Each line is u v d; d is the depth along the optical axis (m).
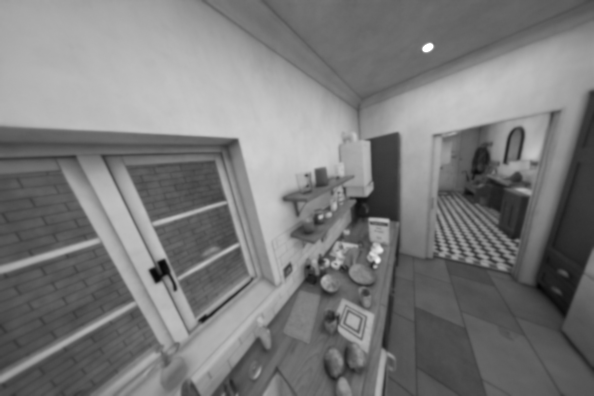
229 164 0.825
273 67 0.866
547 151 1.319
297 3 0.716
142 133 0.452
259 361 0.703
